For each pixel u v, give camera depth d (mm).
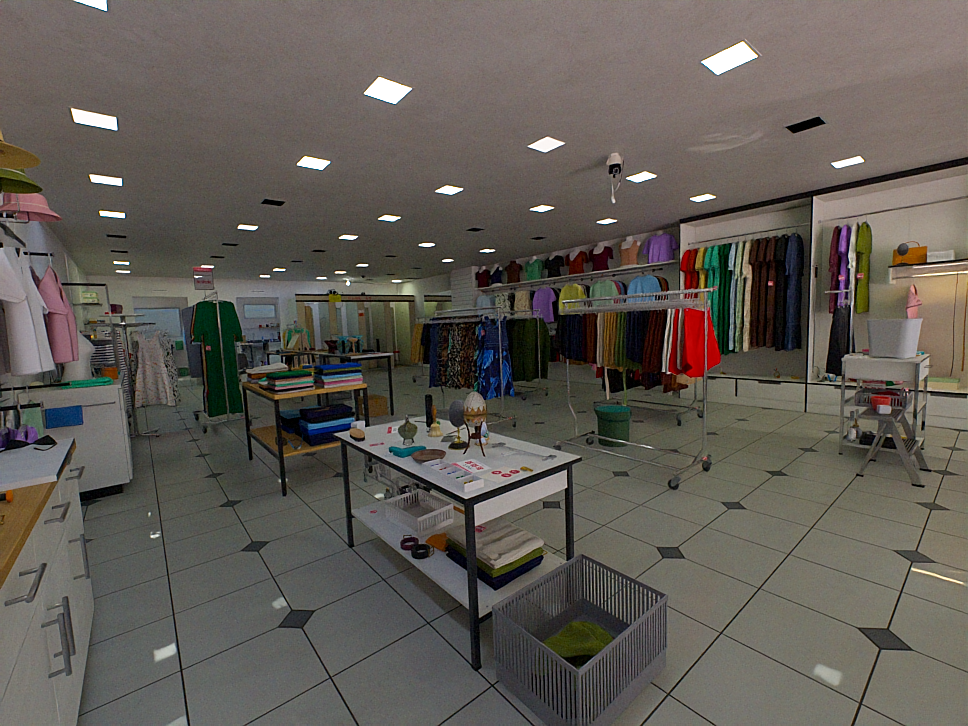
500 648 1408
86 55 1998
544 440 4288
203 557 2310
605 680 1230
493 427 4905
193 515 2853
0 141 1644
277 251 7098
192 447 4576
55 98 2342
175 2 1702
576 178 4035
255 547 2394
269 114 2610
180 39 1916
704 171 3987
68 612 1092
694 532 2360
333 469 3669
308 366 4119
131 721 1342
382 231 5935
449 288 11150
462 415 1913
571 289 7609
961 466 3154
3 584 800
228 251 6923
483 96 2505
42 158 3105
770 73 2387
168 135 2829
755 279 5342
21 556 922
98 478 3209
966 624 1602
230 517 2798
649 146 3345
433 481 1544
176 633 1732
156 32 1866
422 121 2781
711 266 5614
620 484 3080
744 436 4141
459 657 1545
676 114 2830
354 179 3813
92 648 1665
